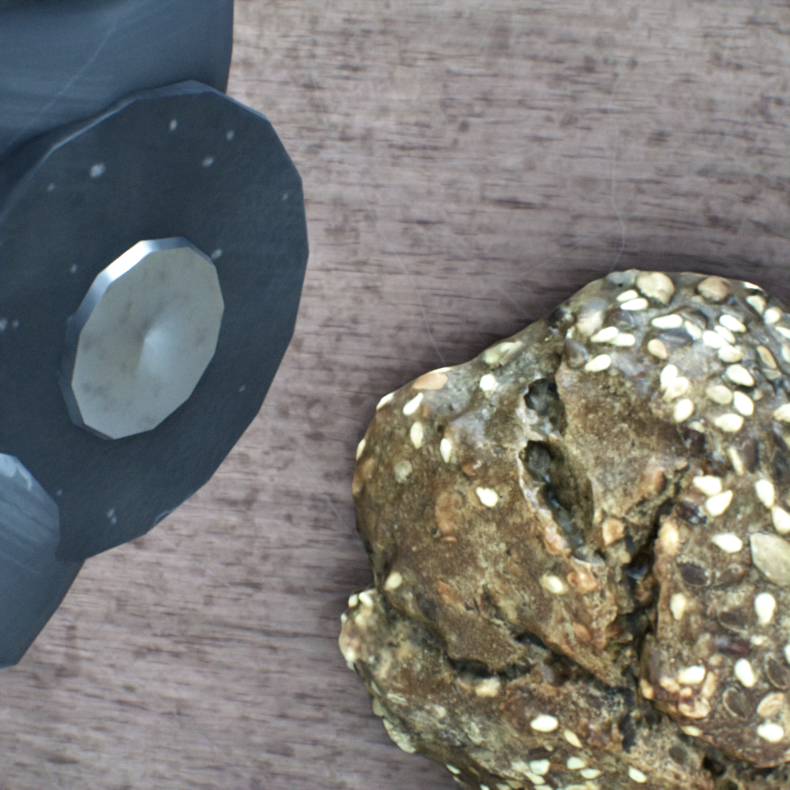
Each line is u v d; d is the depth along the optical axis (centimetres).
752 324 20.3
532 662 21.0
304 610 24.5
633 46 20.9
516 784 22.1
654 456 19.7
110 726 25.6
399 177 21.9
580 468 20.0
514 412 20.9
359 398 23.1
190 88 5.2
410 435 21.7
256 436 23.5
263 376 6.3
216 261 5.7
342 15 21.1
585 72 21.1
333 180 22.0
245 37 21.3
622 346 20.2
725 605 19.3
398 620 22.7
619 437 19.9
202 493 23.9
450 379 21.8
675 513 19.4
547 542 19.9
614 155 21.5
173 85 5.1
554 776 21.2
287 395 23.2
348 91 21.5
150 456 5.9
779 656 19.5
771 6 20.5
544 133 21.5
